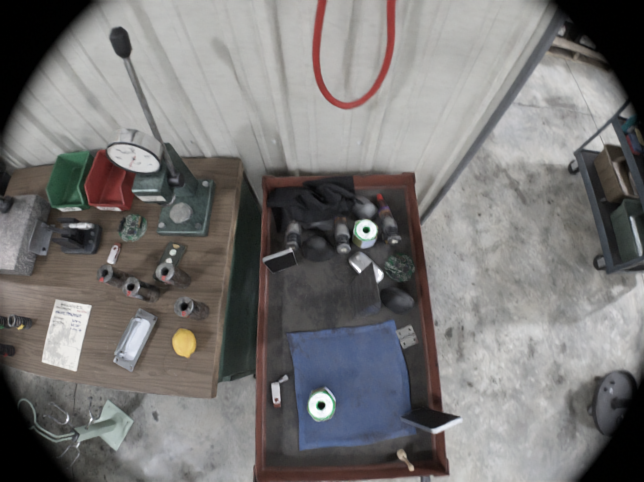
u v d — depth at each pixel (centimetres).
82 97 66.4
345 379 78.0
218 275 77.7
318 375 78.4
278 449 72.9
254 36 56.0
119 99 70.3
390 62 54.6
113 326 73.6
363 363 79.2
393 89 68.3
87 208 83.7
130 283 67.5
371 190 96.0
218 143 89.0
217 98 71.9
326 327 82.6
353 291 76.9
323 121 79.5
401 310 79.0
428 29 53.3
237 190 87.0
